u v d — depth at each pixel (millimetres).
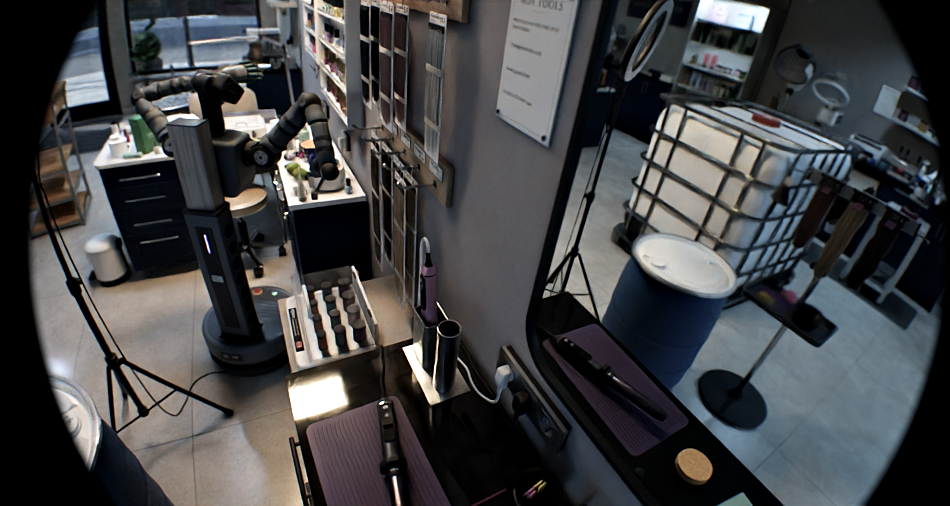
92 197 2801
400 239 1199
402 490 699
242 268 1570
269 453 1494
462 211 978
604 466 664
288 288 2305
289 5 2911
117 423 1439
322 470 749
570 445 745
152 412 1525
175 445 1434
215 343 1639
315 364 1139
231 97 1307
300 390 895
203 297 2137
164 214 2049
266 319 1800
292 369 1166
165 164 1923
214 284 1518
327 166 1330
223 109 2692
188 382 1685
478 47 782
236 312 1602
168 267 2292
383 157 1331
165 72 4468
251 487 1370
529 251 753
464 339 1111
